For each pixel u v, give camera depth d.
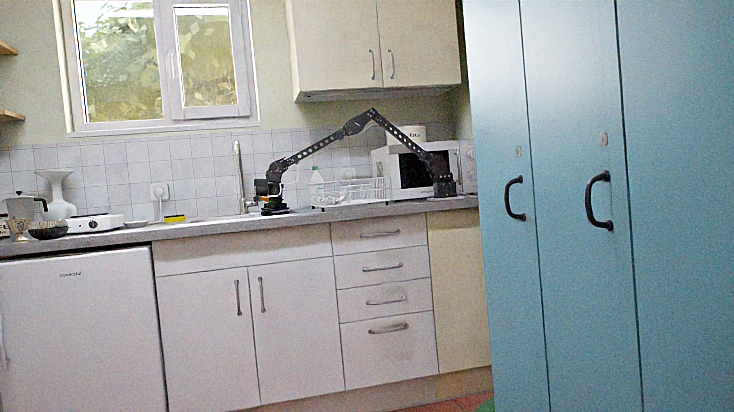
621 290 0.906
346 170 2.666
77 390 1.889
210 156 2.563
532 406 1.258
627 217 0.874
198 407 2.023
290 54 2.589
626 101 0.850
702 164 0.719
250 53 2.688
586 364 1.027
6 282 1.831
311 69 2.355
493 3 1.257
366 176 2.742
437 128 2.825
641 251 0.849
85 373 1.893
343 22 2.383
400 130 2.461
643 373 0.872
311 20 2.351
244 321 2.056
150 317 1.940
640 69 0.814
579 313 1.033
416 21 2.461
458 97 2.745
